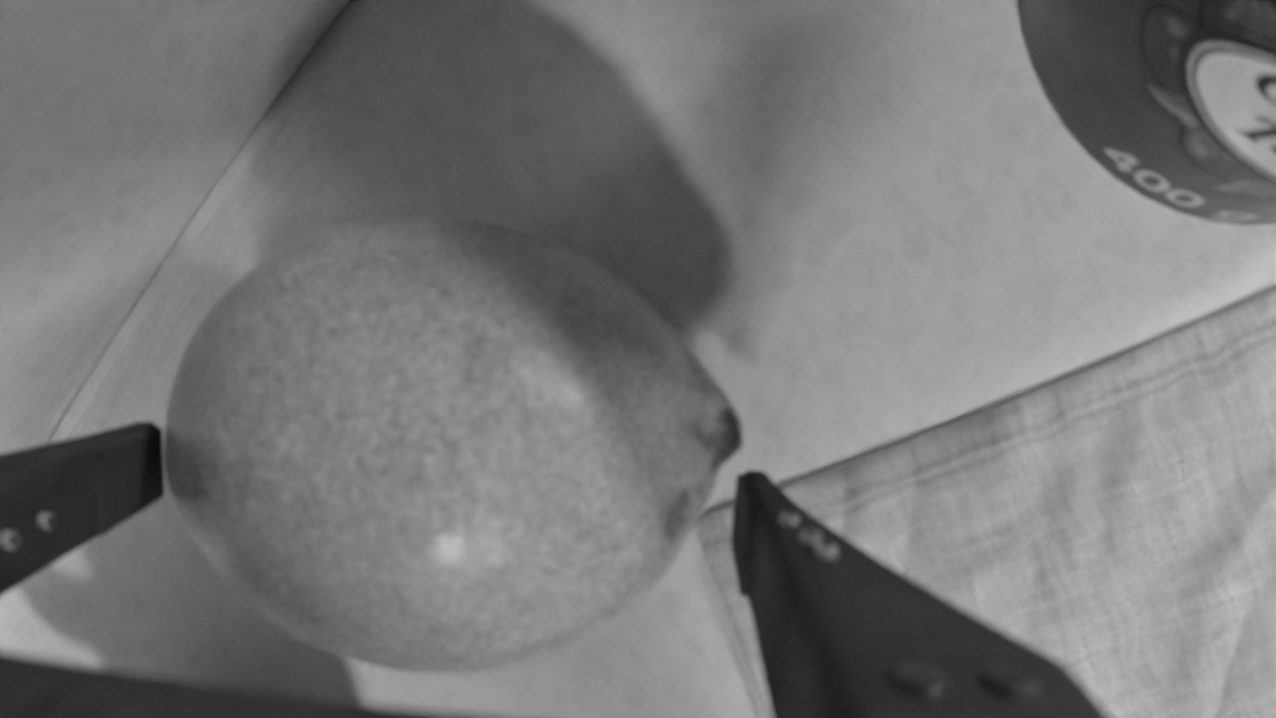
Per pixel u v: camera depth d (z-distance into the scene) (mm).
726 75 172
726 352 173
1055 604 161
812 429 171
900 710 64
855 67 167
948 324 165
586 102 177
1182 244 156
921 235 166
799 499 170
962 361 165
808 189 169
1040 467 161
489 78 181
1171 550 157
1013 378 163
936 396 166
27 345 175
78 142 151
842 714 65
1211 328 154
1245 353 153
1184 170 135
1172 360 156
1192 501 156
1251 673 154
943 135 164
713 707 176
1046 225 161
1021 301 162
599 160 177
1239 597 154
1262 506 153
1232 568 155
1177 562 156
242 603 196
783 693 86
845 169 168
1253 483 153
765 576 106
